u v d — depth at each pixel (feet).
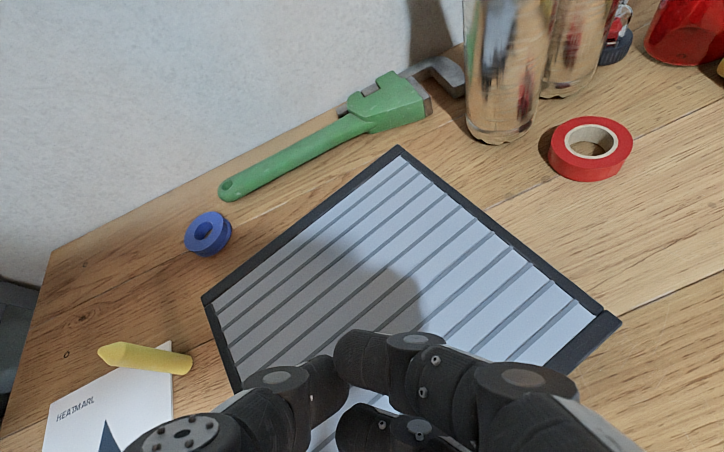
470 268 0.795
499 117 0.980
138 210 1.532
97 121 1.230
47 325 1.326
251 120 1.436
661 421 0.658
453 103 1.272
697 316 0.724
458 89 1.217
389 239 0.898
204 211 1.390
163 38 1.099
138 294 1.262
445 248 0.840
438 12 1.343
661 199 0.868
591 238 0.872
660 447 0.640
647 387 0.689
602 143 0.978
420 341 0.363
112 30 1.038
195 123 1.362
